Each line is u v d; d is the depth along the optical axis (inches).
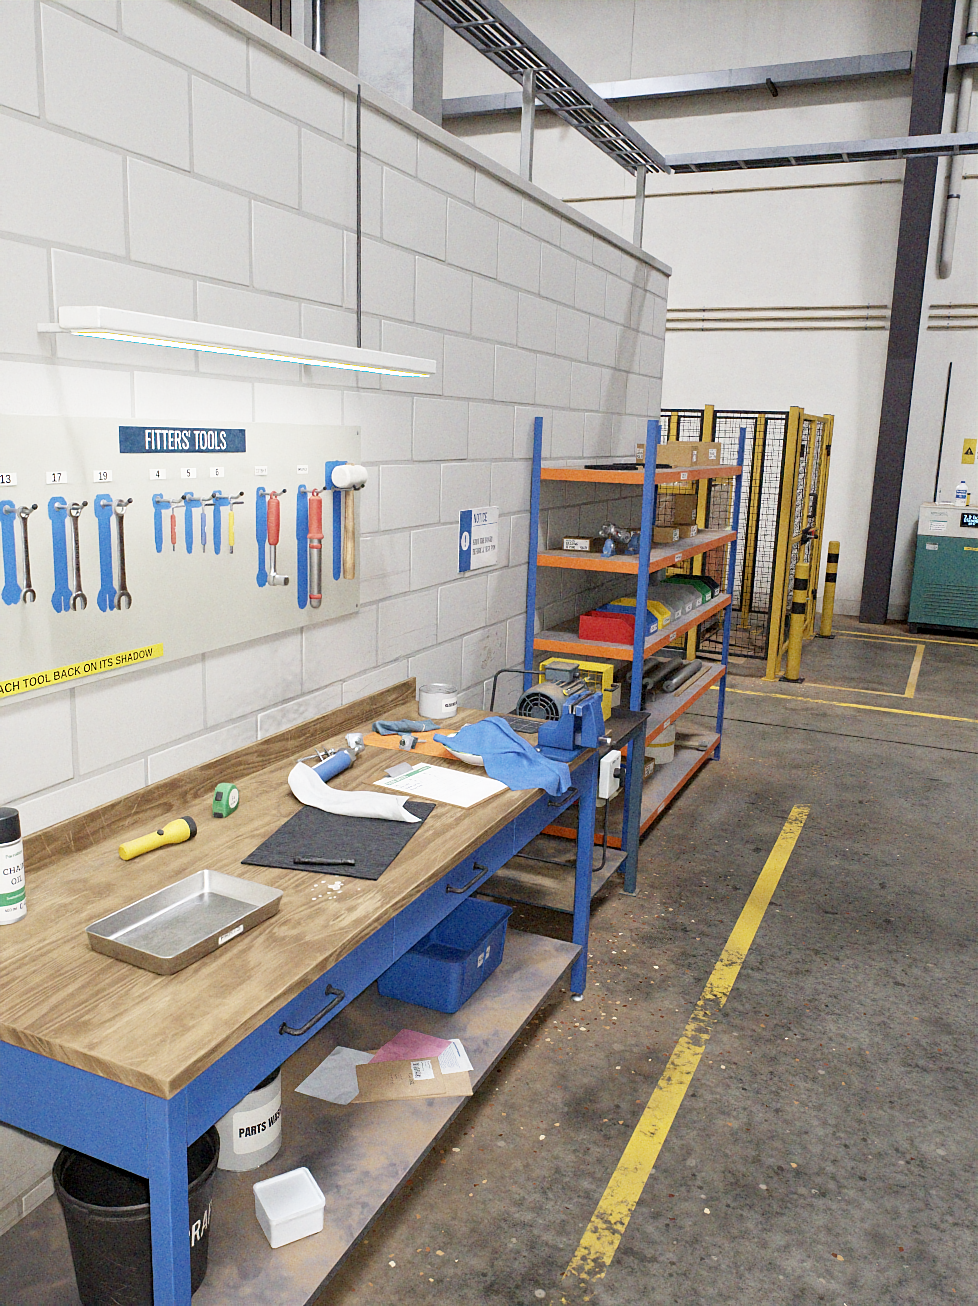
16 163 73.76
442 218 131.12
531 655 172.31
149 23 83.50
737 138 424.43
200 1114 61.82
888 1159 105.44
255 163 97.27
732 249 432.62
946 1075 119.85
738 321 436.59
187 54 87.71
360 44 173.68
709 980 139.02
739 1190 100.38
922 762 238.02
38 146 75.27
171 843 88.42
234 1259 79.97
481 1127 108.20
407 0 169.11
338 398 114.40
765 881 170.83
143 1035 60.72
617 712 159.43
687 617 196.54
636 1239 93.82
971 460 410.02
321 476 112.27
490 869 99.41
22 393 76.40
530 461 166.73
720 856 180.53
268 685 108.51
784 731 259.61
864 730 262.97
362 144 112.97
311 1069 103.88
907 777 226.91
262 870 83.69
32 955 69.30
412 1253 91.36
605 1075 117.69
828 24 404.04
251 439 100.62
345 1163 90.79
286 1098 99.28
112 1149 61.23
